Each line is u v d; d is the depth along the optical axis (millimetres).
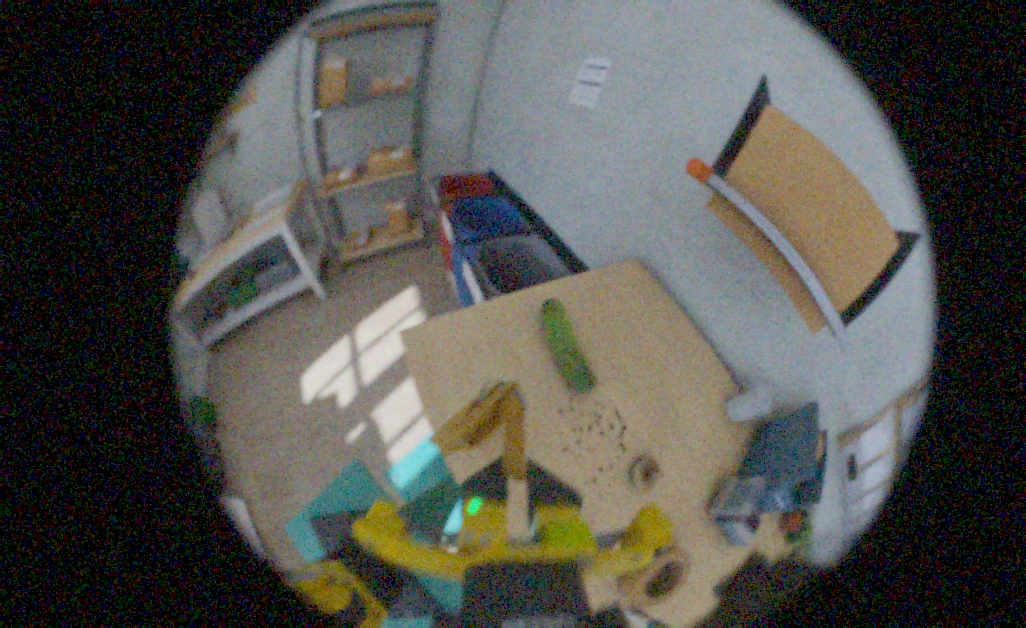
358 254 1213
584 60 430
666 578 121
